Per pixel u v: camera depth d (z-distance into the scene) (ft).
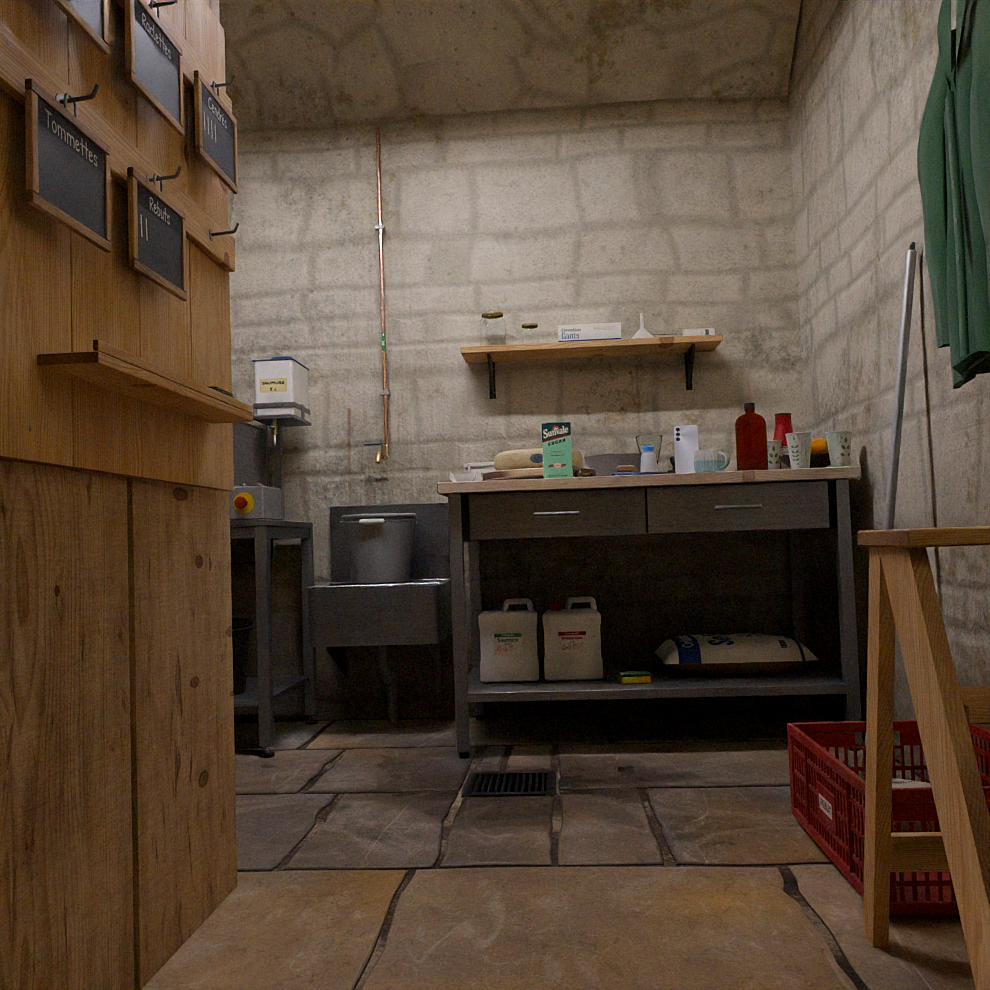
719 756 9.363
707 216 12.087
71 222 3.978
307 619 11.860
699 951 5.002
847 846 5.902
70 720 4.187
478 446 12.131
